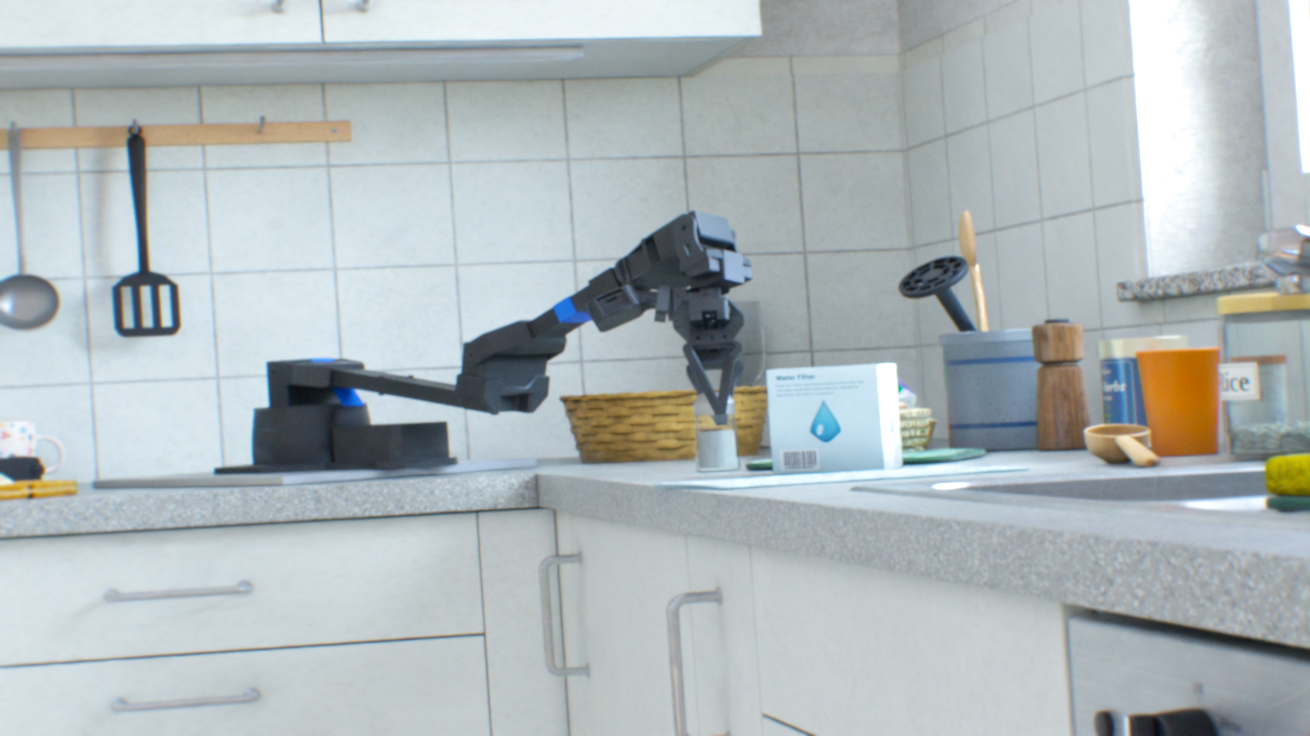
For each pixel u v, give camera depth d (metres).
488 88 3.179
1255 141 2.606
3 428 2.833
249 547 2.512
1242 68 2.605
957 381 2.552
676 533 2.049
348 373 2.697
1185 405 2.112
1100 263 2.682
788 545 1.645
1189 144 2.589
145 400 3.074
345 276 3.132
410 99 3.157
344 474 2.582
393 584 2.543
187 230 3.091
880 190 3.290
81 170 3.065
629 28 2.871
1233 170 2.599
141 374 3.073
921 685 1.459
